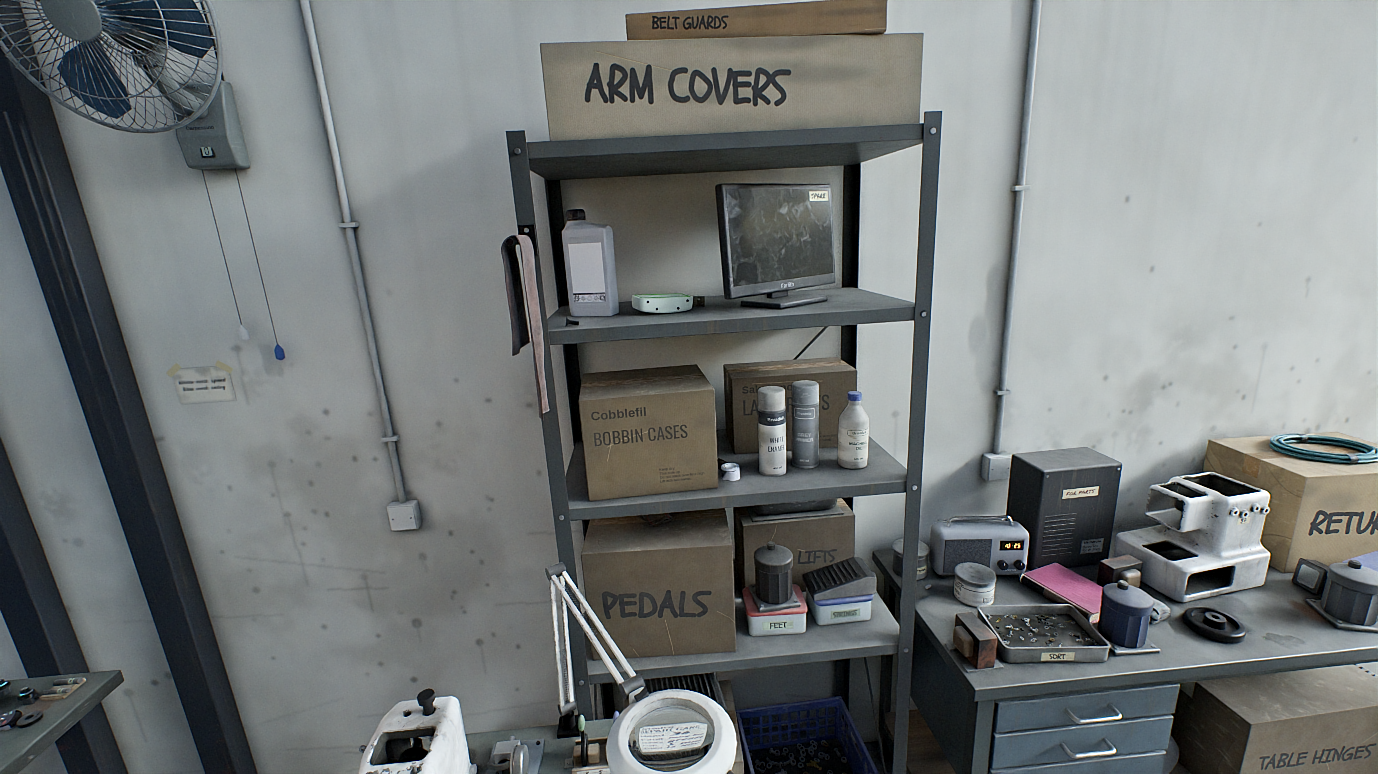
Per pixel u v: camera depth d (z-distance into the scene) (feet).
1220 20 5.177
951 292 5.629
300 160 4.917
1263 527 5.608
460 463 5.701
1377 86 5.428
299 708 6.267
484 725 6.498
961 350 5.787
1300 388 6.178
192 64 4.682
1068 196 5.476
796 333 5.618
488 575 6.031
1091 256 5.641
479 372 5.487
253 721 6.266
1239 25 5.200
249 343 5.265
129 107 4.012
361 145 4.922
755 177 5.224
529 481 5.801
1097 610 4.937
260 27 4.652
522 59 4.848
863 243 5.446
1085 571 5.648
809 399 4.541
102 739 6.044
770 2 4.876
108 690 5.028
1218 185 5.555
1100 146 5.380
